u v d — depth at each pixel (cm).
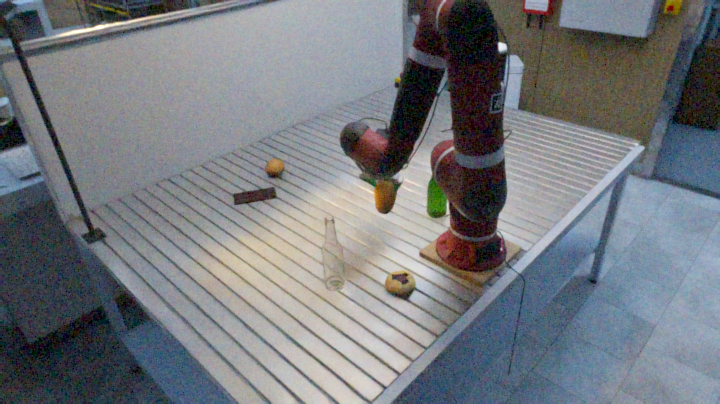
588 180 183.2
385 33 261.9
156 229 168.5
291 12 213.9
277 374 114.9
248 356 119.8
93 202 179.6
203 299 137.4
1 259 197.8
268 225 166.8
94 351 224.9
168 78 184.1
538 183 183.8
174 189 190.1
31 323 215.3
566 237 244.8
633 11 285.6
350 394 109.6
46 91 156.5
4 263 199.1
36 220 202.3
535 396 196.0
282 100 226.9
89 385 209.2
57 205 168.9
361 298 135.2
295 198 180.9
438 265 145.1
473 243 139.1
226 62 199.3
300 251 155.6
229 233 164.0
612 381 200.4
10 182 172.5
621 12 290.1
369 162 126.4
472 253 139.2
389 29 263.1
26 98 153.2
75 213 176.2
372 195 180.5
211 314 132.3
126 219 173.6
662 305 234.7
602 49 319.5
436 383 175.9
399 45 273.6
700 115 393.7
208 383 179.9
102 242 164.5
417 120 116.0
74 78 161.1
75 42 157.7
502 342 190.4
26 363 220.6
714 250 267.3
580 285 248.5
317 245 156.6
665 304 235.1
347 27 240.7
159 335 200.7
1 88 348.5
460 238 140.3
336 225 165.2
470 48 91.5
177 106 190.5
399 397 110.5
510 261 145.4
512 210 168.5
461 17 89.9
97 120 170.8
